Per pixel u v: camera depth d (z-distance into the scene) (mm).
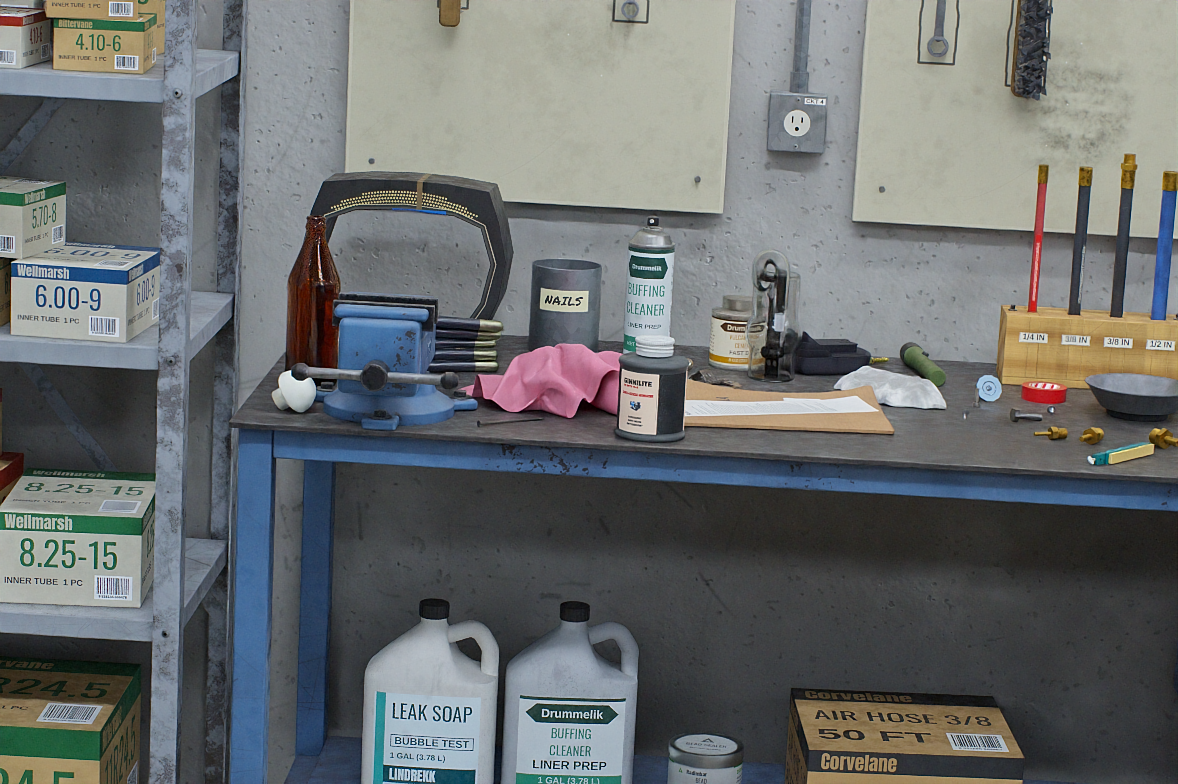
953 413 3958
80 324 3945
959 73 4242
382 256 4376
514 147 4293
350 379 3599
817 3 4271
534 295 4199
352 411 3716
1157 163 4255
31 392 4442
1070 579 4426
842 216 4332
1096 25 4219
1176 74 4228
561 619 4204
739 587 4453
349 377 3597
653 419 3682
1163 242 4158
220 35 4320
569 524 4445
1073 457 3727
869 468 3692
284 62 4324
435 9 4258
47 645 4522
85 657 4523
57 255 4009
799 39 4258
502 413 3814
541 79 4271
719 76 4258
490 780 4207
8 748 4098
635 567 4454
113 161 4365
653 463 3704
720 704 4491
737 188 4331
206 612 4500
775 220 4337
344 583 4480
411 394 3628
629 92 4269
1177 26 4214
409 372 3621
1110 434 3875
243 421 3691
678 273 4360
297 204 4366
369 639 4496
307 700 4439
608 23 4250
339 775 4314
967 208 4280
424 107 4287
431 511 4451
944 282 4344
